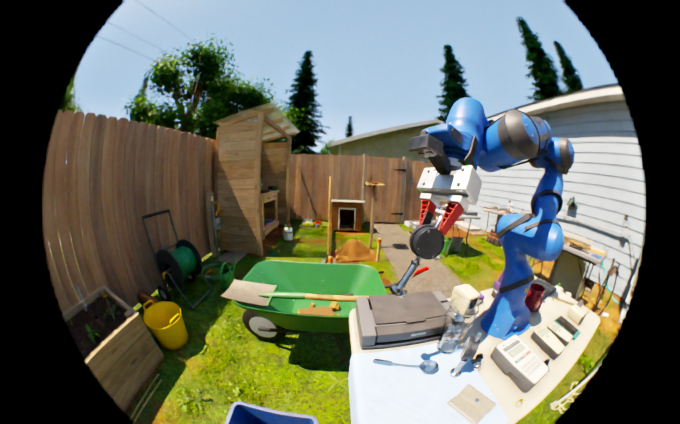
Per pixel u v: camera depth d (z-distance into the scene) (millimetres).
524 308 361
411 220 5314
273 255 2765
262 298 884
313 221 5208
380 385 305
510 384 183
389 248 3330
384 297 591
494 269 2202
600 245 831
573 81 5818
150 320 725
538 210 372
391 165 4962
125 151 849
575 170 1463
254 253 2674
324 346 1165
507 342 301
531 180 2692
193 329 1008
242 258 2552
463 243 3537
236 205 2555
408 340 440
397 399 257
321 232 4138
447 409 195
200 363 722
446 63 19323
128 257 916
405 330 433
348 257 2827
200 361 739
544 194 354
